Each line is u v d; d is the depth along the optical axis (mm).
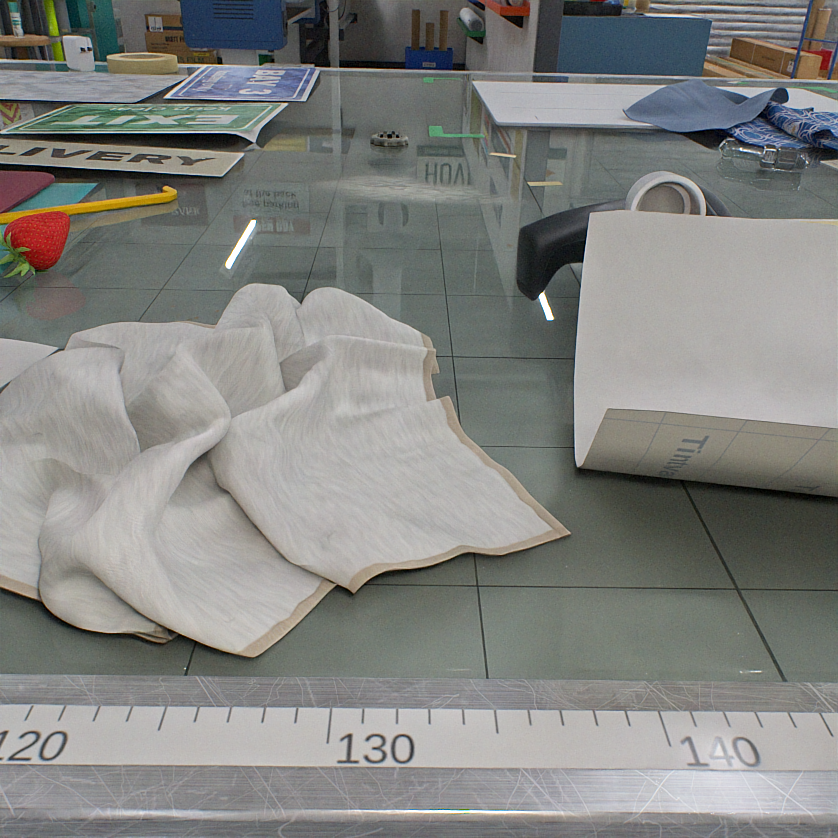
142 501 264
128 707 240
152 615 252
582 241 513
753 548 329
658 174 468
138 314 523
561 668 271
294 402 354
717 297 447
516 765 226
